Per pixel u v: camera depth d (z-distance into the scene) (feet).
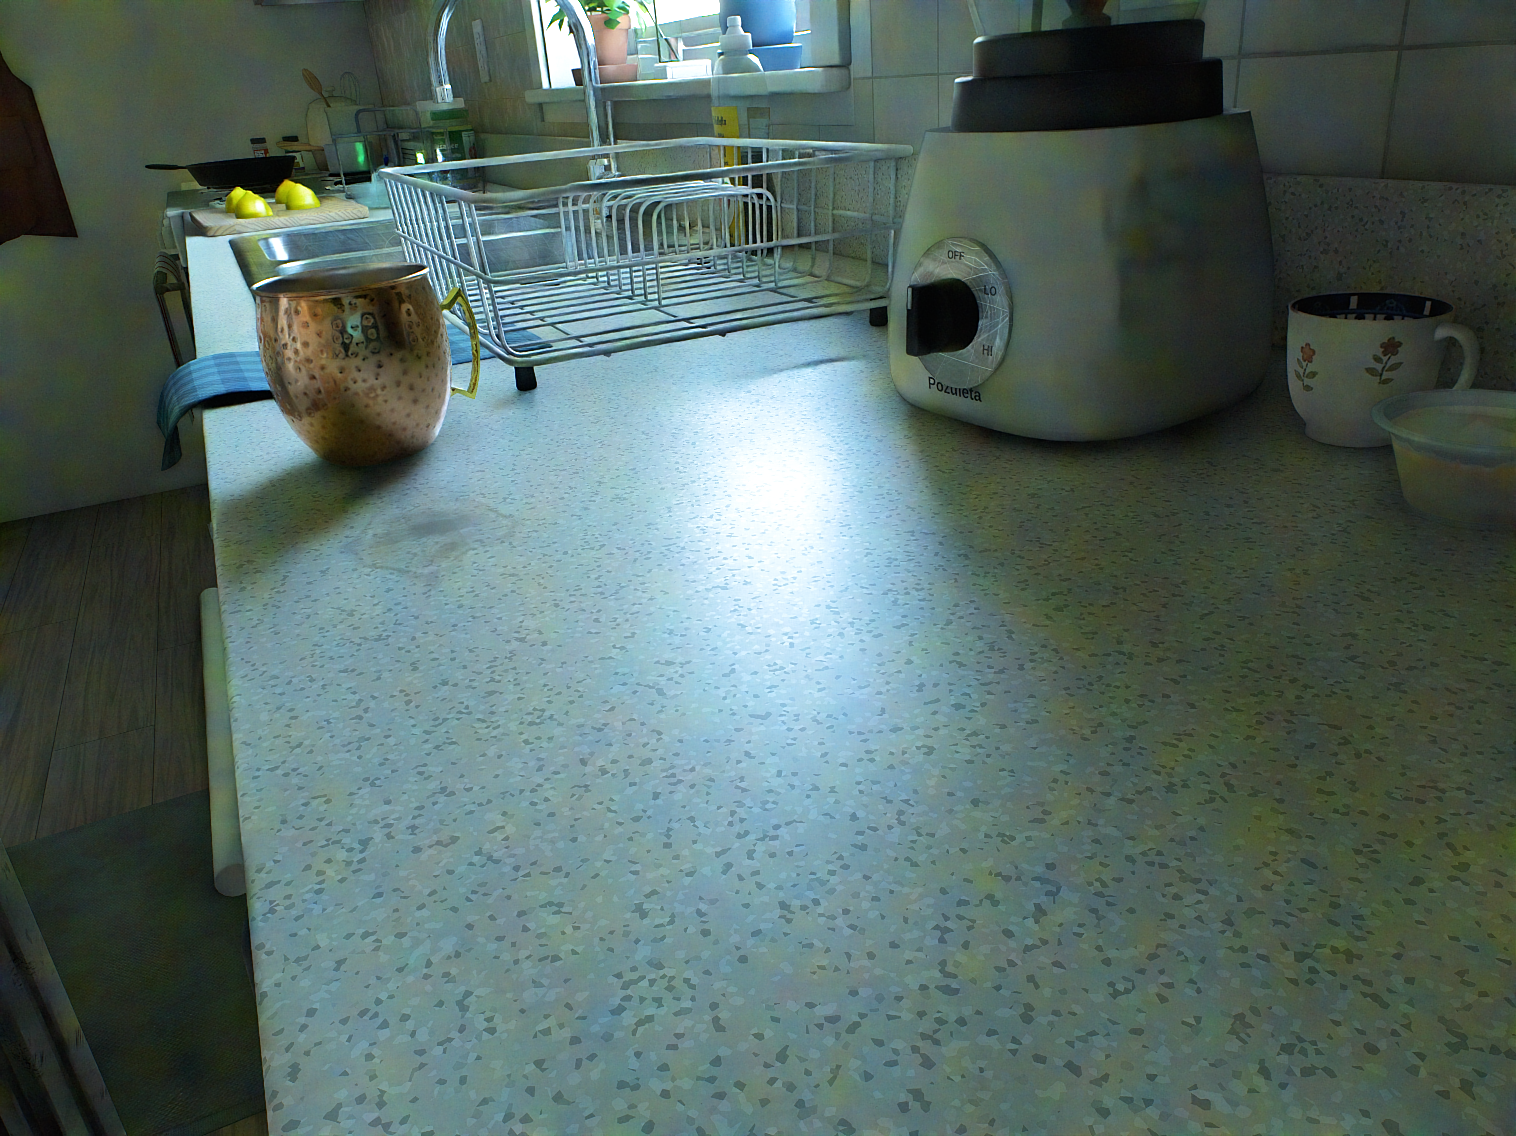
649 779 1.036
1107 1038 0.729
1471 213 1.872
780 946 0.827
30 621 8.966
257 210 6.093
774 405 2.160
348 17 11.112
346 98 10.864
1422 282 1.976
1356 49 2.028
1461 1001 0.735
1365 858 0.868
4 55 10.056
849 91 3.616
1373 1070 0.692
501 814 1.003
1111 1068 0.707
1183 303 1.712
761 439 1.967
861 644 1.247
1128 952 0.796
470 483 1.861
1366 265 2.064
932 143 1.855
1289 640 1.186
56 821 6.359
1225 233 1.738
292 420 1.922
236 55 10.814
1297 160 2.189
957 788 0.989
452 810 1.014
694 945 0.834
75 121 10.442
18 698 7.768
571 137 6.207
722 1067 0.730
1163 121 1.670
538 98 6.290
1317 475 1.616
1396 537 1.403
